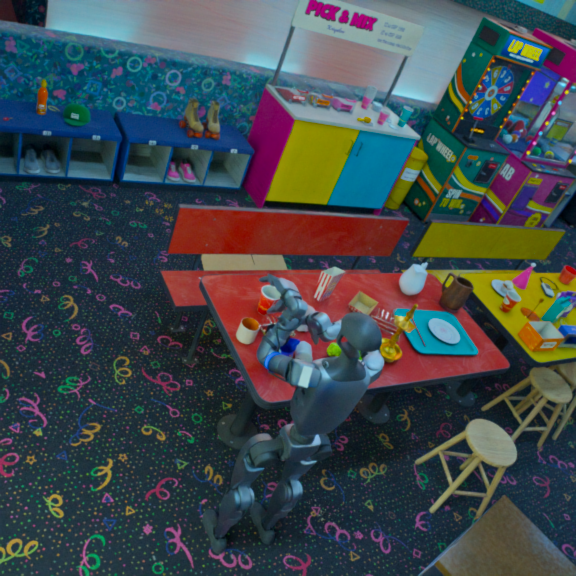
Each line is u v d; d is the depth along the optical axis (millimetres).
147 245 3888
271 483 2797
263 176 4660
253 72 4503
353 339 1696
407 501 2985
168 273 3000
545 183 5536
